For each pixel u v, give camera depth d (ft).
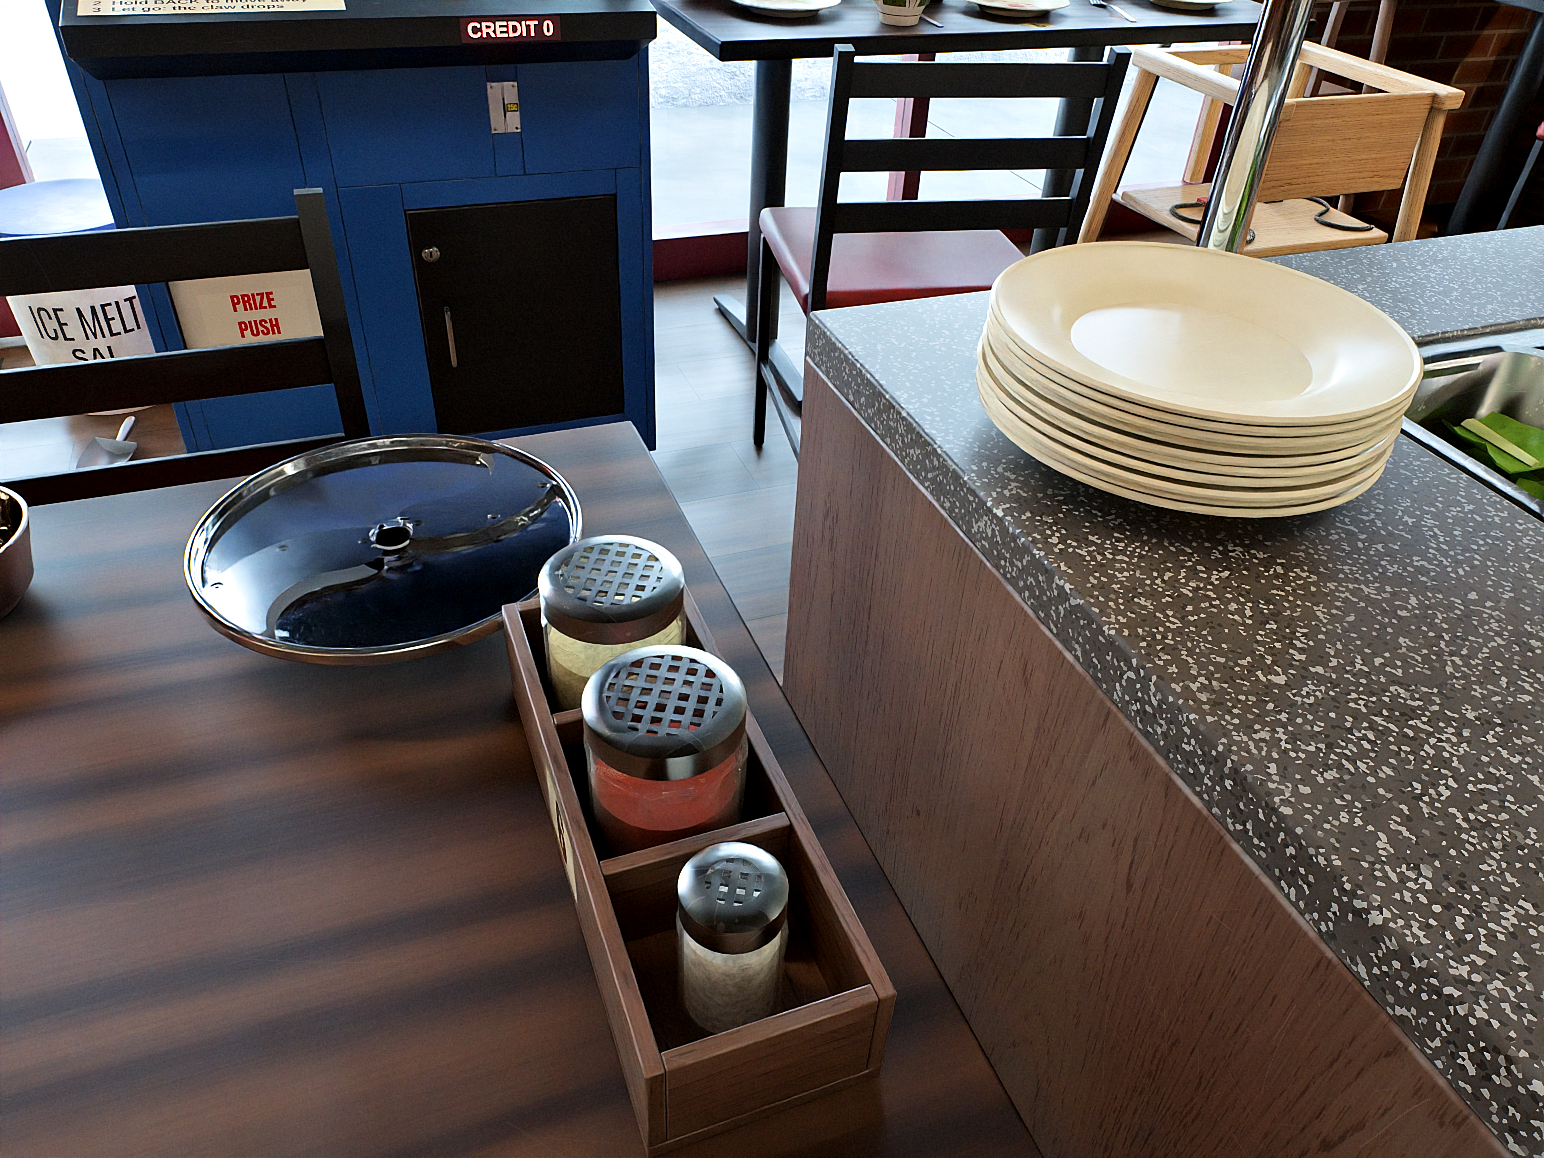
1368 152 5.908
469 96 5.334
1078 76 4.889
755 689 1.899
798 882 1.459
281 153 5.185
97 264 2.862
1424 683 1.443
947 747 2.041
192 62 4.582
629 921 1.436
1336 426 1.550
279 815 1.636
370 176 5.382
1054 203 5.323
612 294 6.189
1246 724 1.366
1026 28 6.393
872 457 2.114
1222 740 1.342
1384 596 1.590
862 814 2.523
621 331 6.349
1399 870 1.197
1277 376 1.759
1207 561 1.638
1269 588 1.592
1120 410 1.609
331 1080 1.326
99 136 4.887
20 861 1.551
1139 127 9.634
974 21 6.481
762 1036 1.204
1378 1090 1.196
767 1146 1.288
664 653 1.488
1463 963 1.108
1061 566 1.610
